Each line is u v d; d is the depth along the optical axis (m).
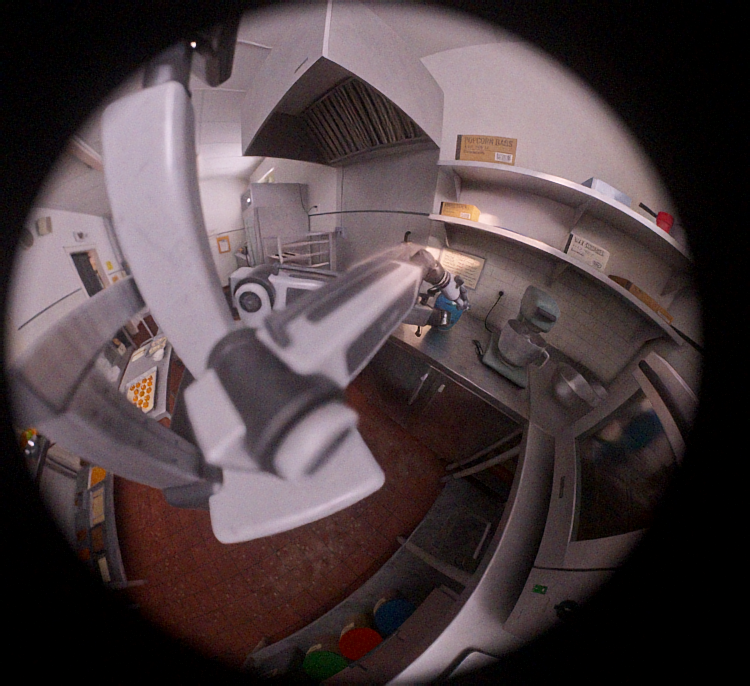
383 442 1.191
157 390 0.470
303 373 0.122
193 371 0.214
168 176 0.067
